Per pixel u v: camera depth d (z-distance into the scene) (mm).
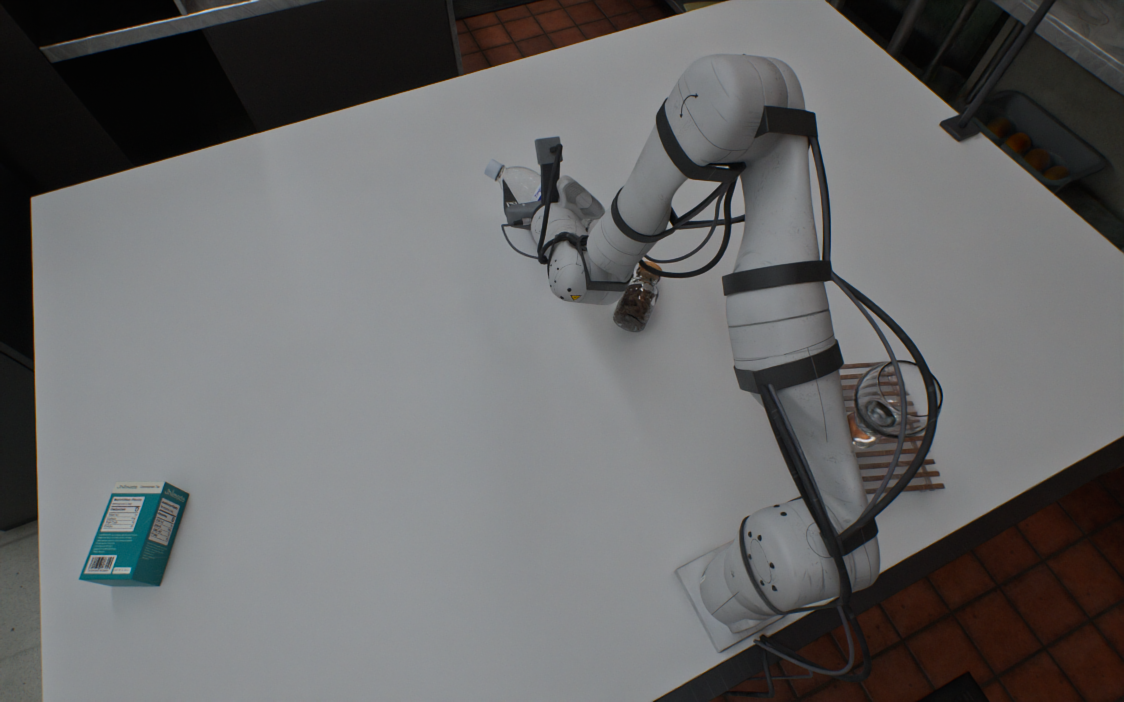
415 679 778
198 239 1145
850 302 1080
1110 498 1695
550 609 821
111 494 833
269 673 781
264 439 943
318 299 1077
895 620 1533
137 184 1217
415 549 860
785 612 572
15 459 1385
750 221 567
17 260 1250
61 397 977
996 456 935
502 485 908
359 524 878
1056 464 929
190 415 963
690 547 864
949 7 2168
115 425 953
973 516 888
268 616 815
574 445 941
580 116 1327
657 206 609
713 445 942
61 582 835
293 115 1581
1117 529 1651
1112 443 951
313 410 968
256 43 1401
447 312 1065
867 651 596
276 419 960
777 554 532
